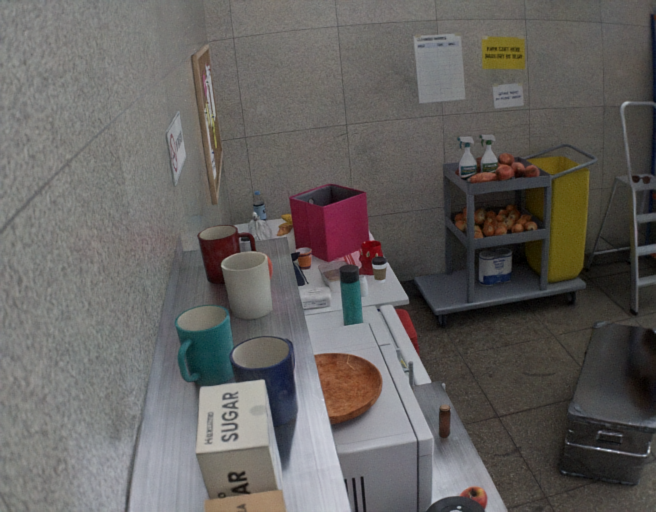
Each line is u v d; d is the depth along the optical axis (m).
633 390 2.343
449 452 1.414
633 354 2.584
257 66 3.362
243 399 0.612
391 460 1.092
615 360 2.565
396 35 3.402
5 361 0.373
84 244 0.615
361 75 3.472
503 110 3.679
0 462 0.329
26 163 0.461
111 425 0.606
